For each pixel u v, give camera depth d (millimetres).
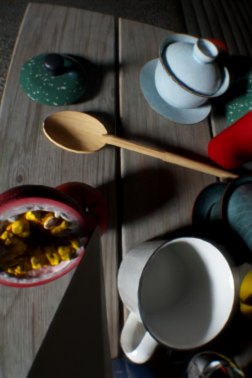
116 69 314
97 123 246
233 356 245
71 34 282
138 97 288
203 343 153
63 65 227
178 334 172
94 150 236
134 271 174
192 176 282
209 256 190
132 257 201
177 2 1570
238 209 207
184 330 178
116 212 241
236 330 249
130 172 257
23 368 176
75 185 186
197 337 161
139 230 243
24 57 252
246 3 1987
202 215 260
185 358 222
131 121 275
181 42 233
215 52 218
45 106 245
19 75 245
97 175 244
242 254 206
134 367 183
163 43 230
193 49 226
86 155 246
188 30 1501
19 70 246
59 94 239
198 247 191
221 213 205
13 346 179
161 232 250
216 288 189
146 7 1437
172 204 263
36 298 196
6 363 173
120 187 256
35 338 187
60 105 243
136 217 246
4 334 179
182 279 241
